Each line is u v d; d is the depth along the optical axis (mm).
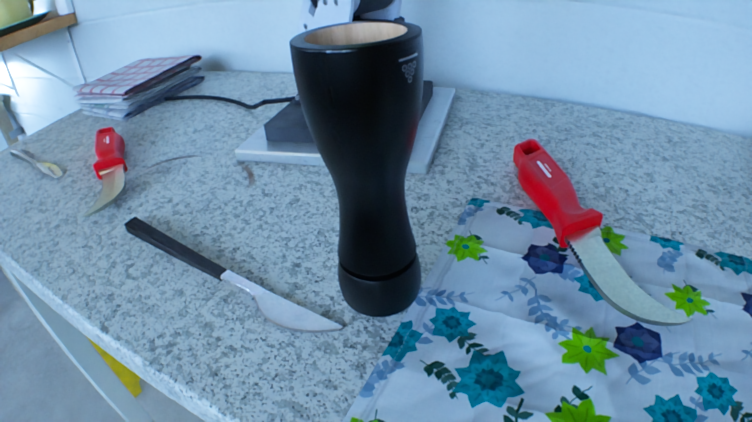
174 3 680
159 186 376
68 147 486
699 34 379
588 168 351
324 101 146
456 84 549
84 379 1178
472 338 218
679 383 179
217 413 191
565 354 203
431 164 371
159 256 291
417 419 182
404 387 197
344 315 238
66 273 279
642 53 421
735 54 369
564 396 184
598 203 308
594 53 447
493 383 194
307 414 188
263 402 194
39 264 290
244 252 289
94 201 364
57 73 1005
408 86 148
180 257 281
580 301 231
